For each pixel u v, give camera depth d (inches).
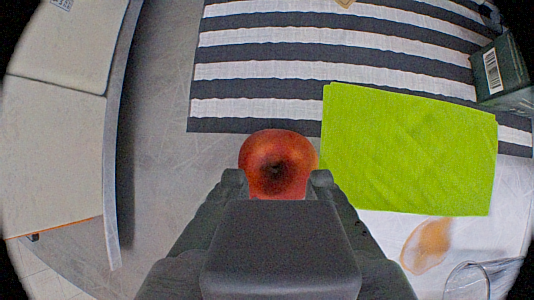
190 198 11.01
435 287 9.08
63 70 6.70
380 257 3.72
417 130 9.21
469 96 8.71
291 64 10.16
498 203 8.41
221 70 10.67
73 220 7.85
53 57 5.97
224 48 10.64
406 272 9.40
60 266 13.38
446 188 8.99
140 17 11.57
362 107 9.62
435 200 9.07
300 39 10.07
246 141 8.60
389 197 9.48
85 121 8.51
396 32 9.31
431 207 9.06
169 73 11.16
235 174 6.57
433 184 9.12
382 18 9.40
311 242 2.08
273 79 10.29
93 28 7.72
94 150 9.26
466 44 8.57
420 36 9.09
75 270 12.93
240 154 8.59
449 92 8.94
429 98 9.15
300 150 8.00
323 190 6.20
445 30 8.79
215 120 10.73
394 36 9.34
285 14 10.16
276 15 10.23
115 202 10.85
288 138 8.18
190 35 10.98
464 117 8.73
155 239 11.41
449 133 8.92
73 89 7.55
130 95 11.58
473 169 8.70
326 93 9.90
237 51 10.54
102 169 9.94
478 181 8.64
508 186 8.25
